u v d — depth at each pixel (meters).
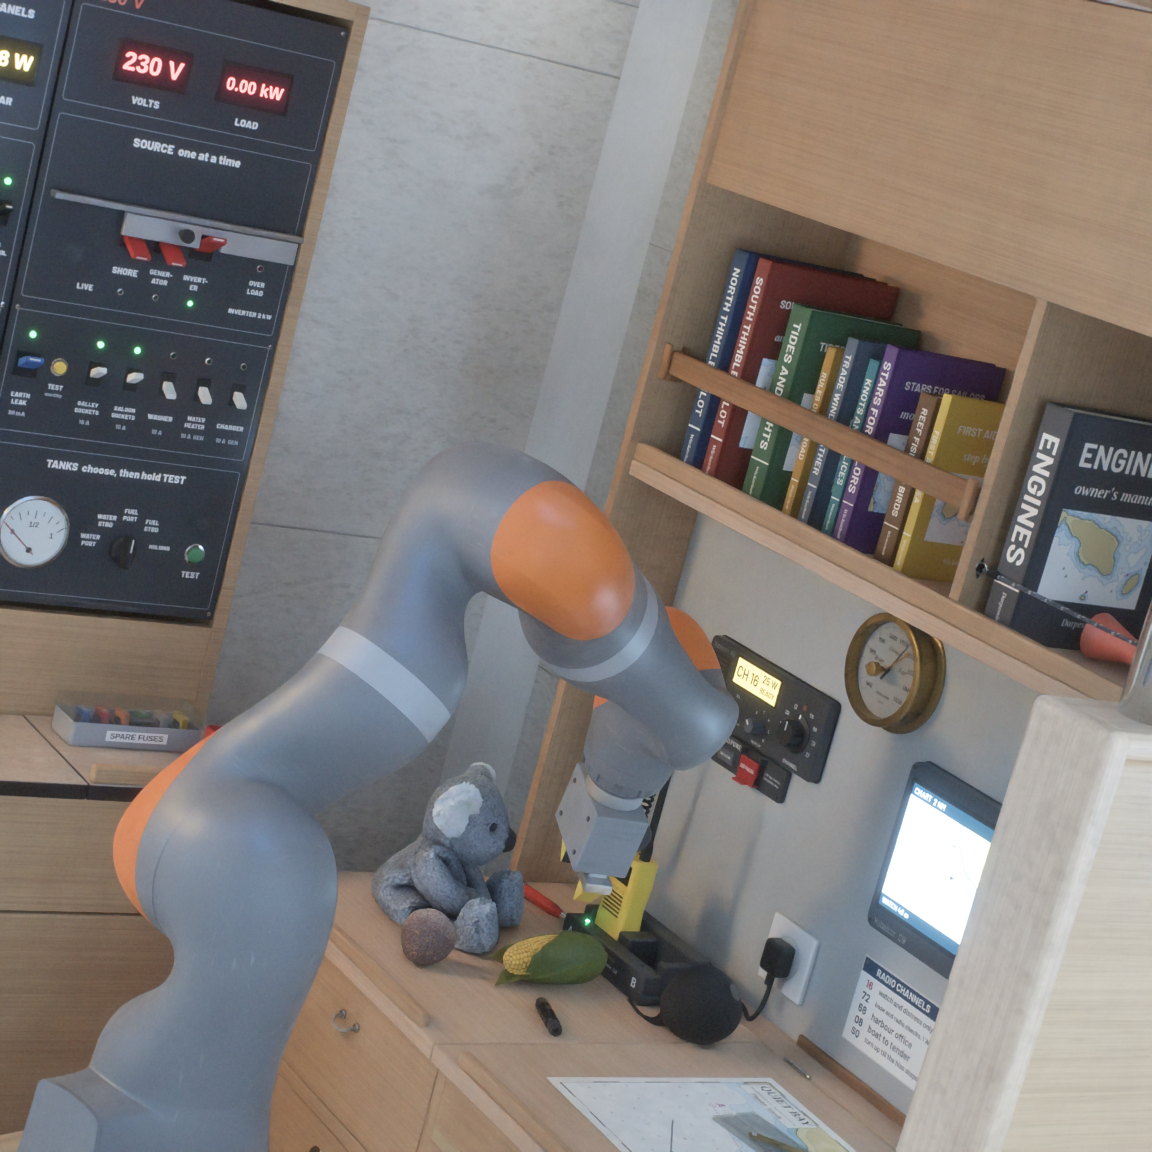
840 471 3.026
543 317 3.721
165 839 2.363
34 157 2.971
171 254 3.063
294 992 2.377
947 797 2.860
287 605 3.659
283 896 2.331
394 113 3.497
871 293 3.178
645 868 3.122
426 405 3.669
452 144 3.557
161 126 3.037
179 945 2.358
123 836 2.424
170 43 3.010
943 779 2.869
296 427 3.575
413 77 3.494
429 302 3.618
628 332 3.710
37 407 3.071
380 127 3.493
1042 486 2.688
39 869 3.020
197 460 3.200
